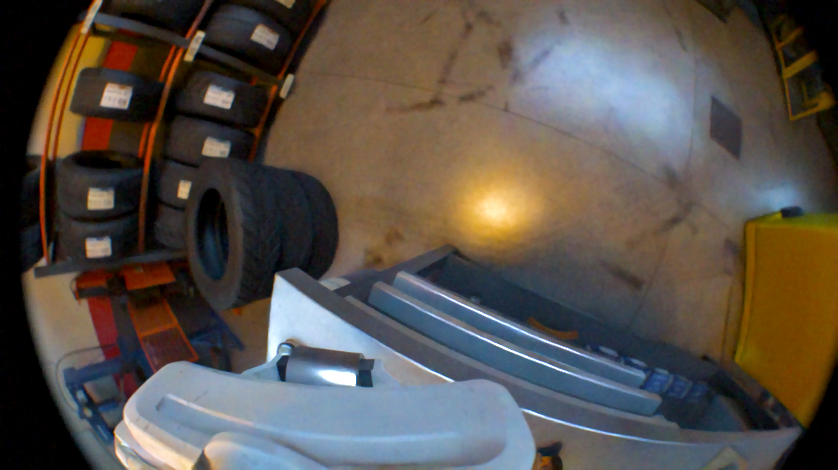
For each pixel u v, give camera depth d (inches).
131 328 36.60
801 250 10.33
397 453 2.85
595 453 7.55
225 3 26.77
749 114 23.69
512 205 41.48
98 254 16.78
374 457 2.73
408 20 44.34
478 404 3.89
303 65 52.43
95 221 16.06
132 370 26.43
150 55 23.57
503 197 41.81
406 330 12.42
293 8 36.54
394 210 47.12
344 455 2.68
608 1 32.19
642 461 6.73
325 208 46.84
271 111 55.82
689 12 25.04
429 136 44.60
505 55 39.84
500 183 41.80
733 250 28.63
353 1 47.93
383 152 47.16
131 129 27.98
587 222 38.21
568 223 39.11
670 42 29.18
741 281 27.70
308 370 5.25
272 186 35.88
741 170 26.75
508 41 39.41
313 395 3.92
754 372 18.24
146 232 41.12
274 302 11.61
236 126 54.61
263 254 31.40
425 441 3.13
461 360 11.48
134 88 16.27
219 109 35.83
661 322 34.46
